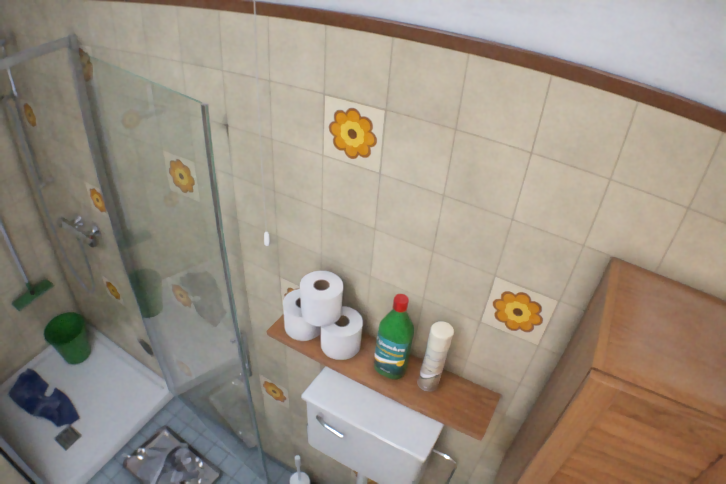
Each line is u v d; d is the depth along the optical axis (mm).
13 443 2099
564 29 690
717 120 620
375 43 865
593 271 882
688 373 623
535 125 795
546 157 815
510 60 753
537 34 718
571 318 966
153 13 1106
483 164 889
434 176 960
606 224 819
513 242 945
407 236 1081
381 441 1333
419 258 1098
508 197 898
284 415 1938
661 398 591
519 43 741
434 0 773
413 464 1330
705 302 752
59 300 2607
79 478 1999
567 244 883
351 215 1135
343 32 885
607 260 854
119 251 1845
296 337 1307
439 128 896
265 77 1041
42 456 2078
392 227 1090
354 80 933
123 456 2174
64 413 2288
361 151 1019
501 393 1198
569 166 801
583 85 714
